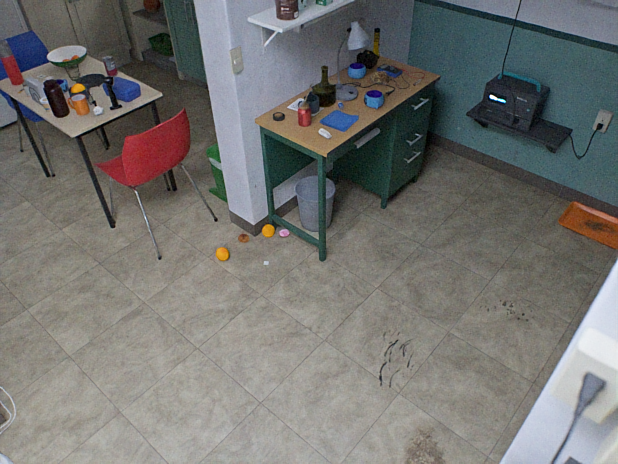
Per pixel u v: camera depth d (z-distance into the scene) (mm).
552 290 2815
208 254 3070
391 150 3015
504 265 2960
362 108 2729
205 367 2501
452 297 2793
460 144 3712
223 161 2939
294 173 3102
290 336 2626
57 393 2410
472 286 2848
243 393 2395
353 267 2971
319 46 2818
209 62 2511
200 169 3706
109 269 2994
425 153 3801
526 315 2694
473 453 2168
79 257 3071
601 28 2700
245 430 2262
